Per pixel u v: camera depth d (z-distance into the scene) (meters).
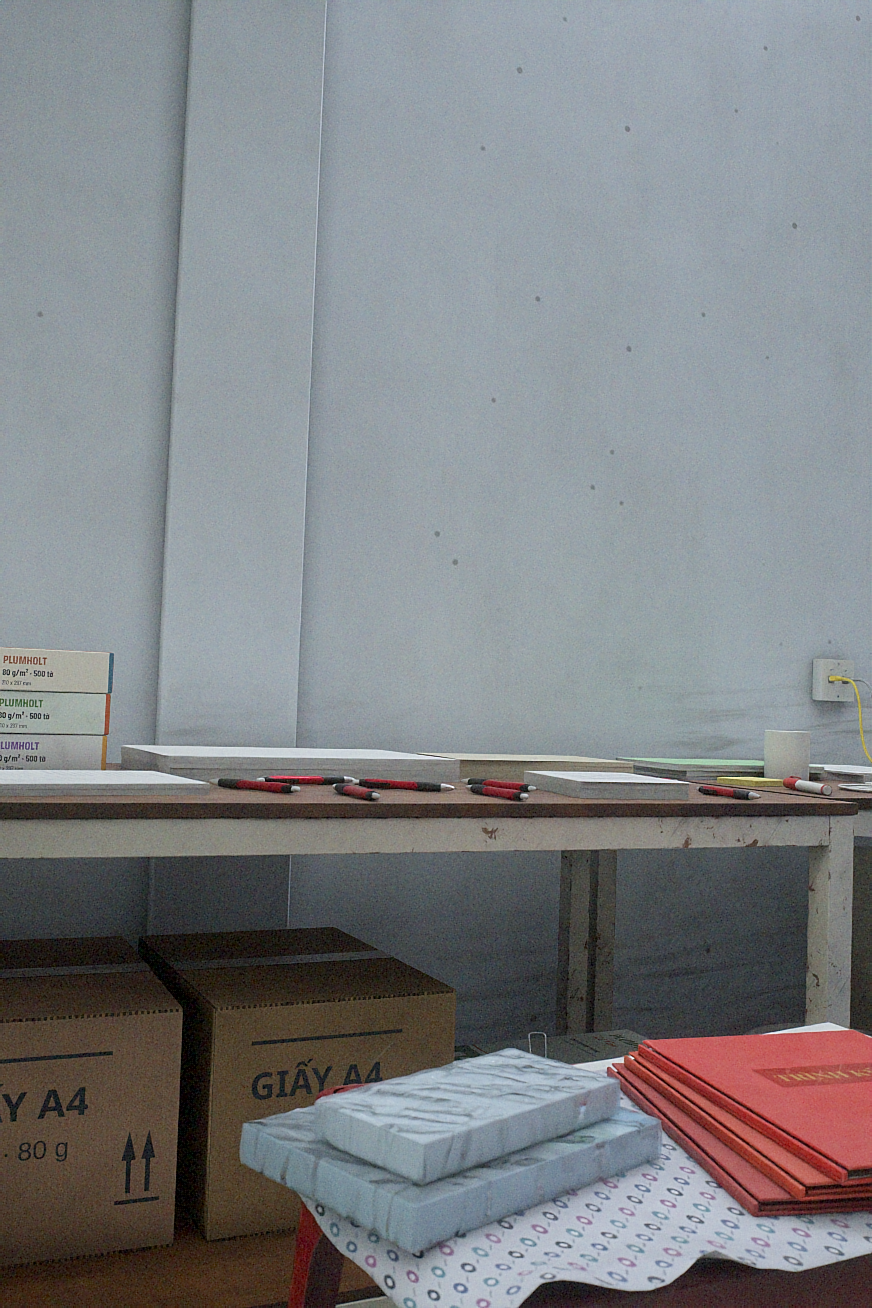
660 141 2.418
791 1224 0.820
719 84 2.481
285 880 2.021
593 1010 2.185
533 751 2.258
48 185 1.945
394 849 1.315
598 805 1.412
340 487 2.125
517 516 2.261
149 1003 1.398
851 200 2.609
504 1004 2.217
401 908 2.144
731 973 2.417
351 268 2.147
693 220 2.443
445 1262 0.756
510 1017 2.221
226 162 2.022
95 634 1.951
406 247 2.191
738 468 2.465
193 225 1.997
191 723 1.968
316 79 2.090
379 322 2.165
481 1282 0.721
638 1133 0.917
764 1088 0.994
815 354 2.555
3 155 1.919
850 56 2.623
